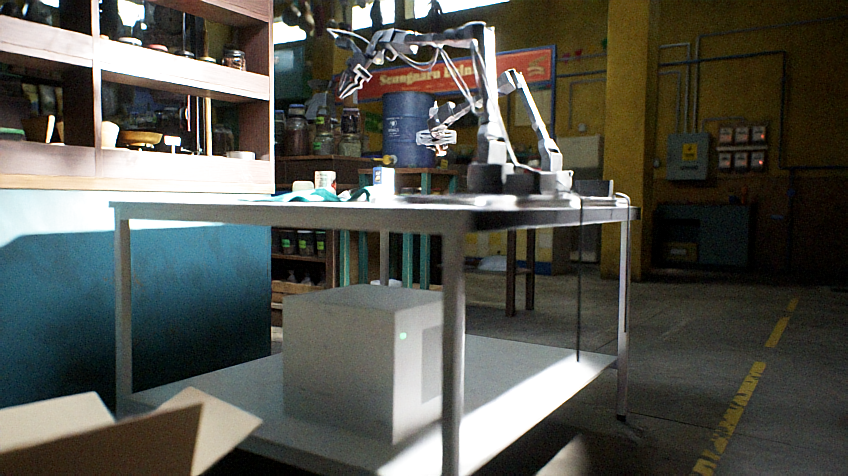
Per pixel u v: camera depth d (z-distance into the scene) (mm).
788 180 7163
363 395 1483
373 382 1465
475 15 9313
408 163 3479
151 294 2072
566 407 2404
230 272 2334
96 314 1924
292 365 1605
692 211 7291
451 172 3569
